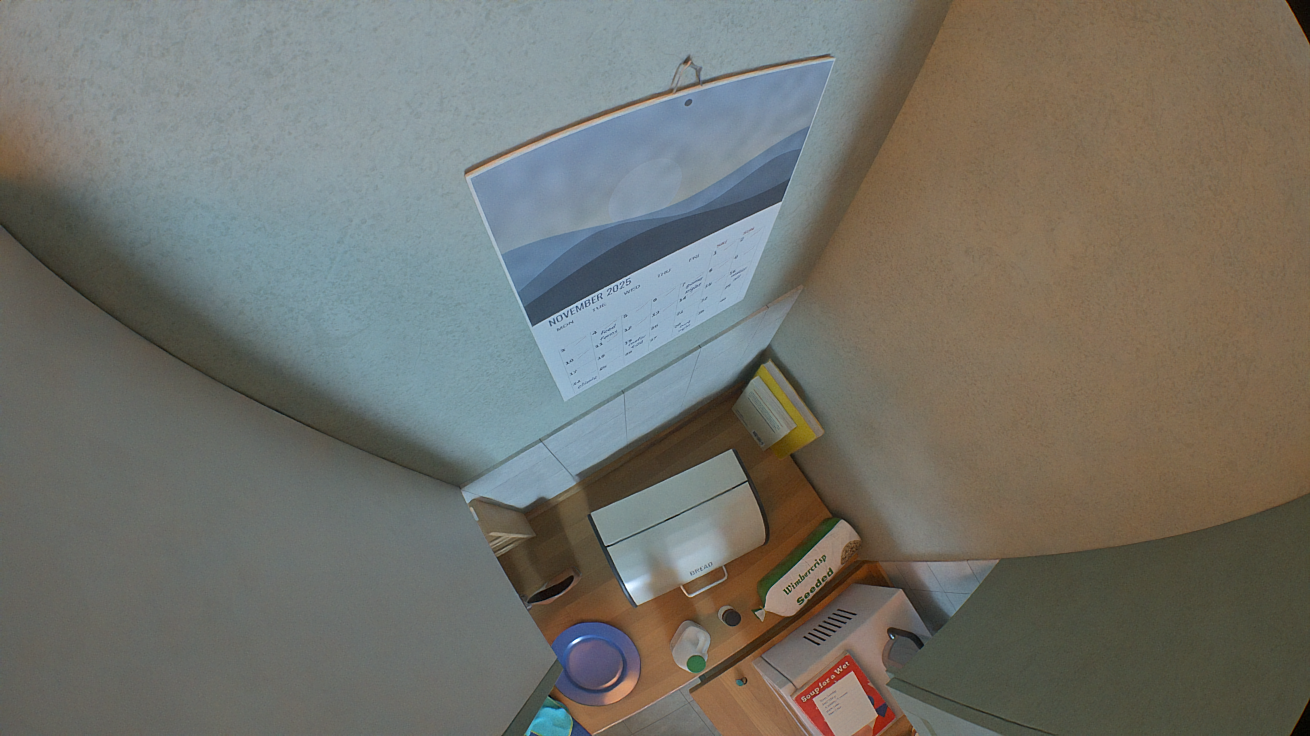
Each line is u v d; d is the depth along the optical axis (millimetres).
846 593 1029
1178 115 130
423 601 329
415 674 244
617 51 206
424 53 150
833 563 990
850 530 1019
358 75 139
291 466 253
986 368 504
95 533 71
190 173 114
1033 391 439
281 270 191
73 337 84
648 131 265
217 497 162
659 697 967
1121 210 238
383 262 239
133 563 85
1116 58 159
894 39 298
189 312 161
